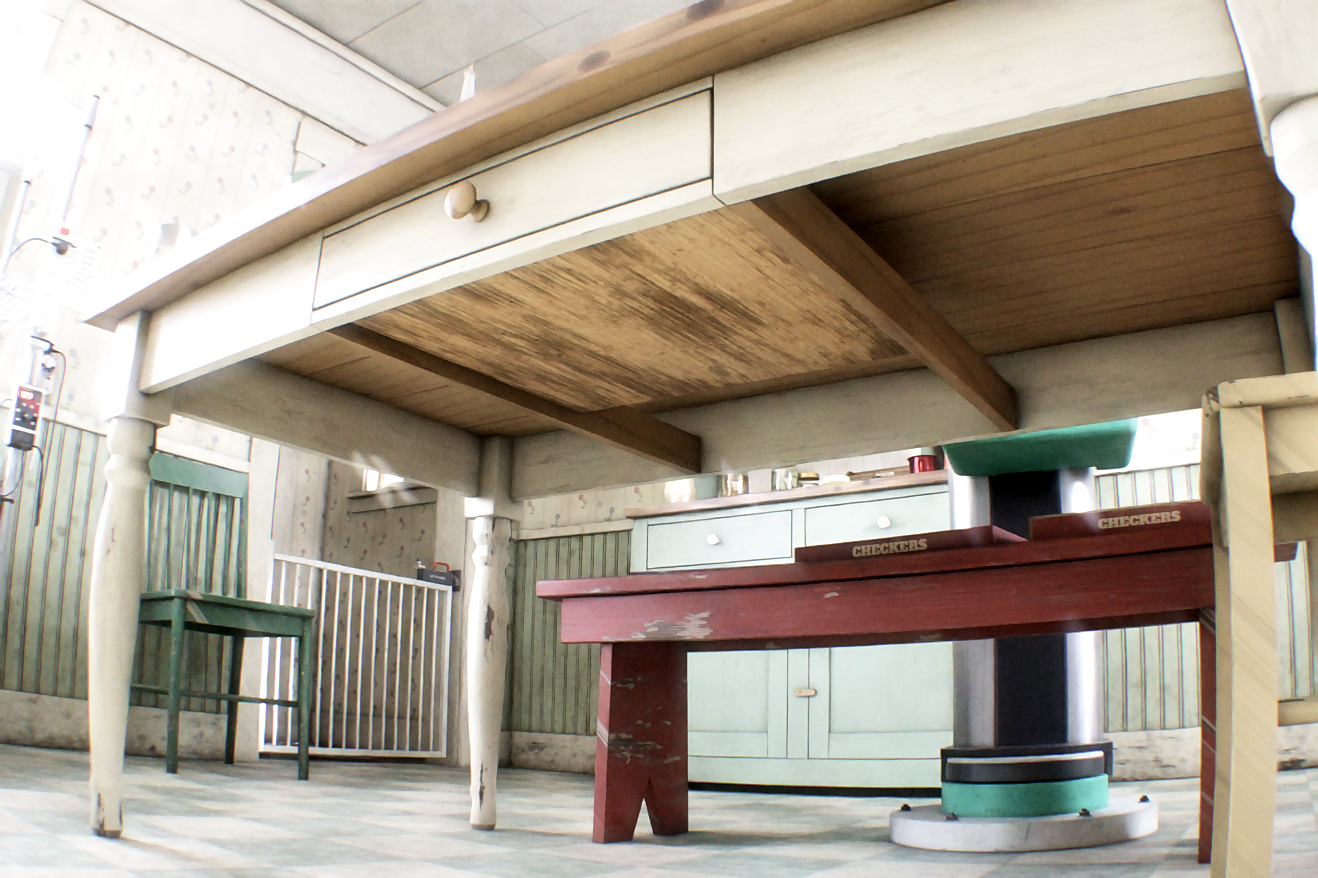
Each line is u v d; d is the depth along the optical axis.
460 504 3.973
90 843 1.081
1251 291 1.169
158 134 2.908
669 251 0.929
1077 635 1.792
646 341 1.153
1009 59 0.667
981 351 1.430
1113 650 2.801
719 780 2.897
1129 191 0.960
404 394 1.672
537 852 1.503
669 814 1.815
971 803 1.595
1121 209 0.999
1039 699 1.787
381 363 1.523
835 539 2.868
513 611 4.087
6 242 2.362
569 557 3.993
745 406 1.657
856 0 0.712
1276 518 1.007
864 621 1.492
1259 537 0.684
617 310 1.067
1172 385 1.283
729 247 0.918
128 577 1.232
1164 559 1.273
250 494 3.095
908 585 1.468
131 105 2.819
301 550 4.774
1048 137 0.878
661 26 0.786
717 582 1.627
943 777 1.802
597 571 3.902
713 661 3.007
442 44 3.639
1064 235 1.067
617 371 1.254
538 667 3.961
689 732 2.987
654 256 0.940
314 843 1.389
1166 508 1.326
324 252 1.068
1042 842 1.435
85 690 2.508
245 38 3.223
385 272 0.995
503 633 1.840
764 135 0.771
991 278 1.189
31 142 2.242
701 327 1.110
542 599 4.022
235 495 2.957
